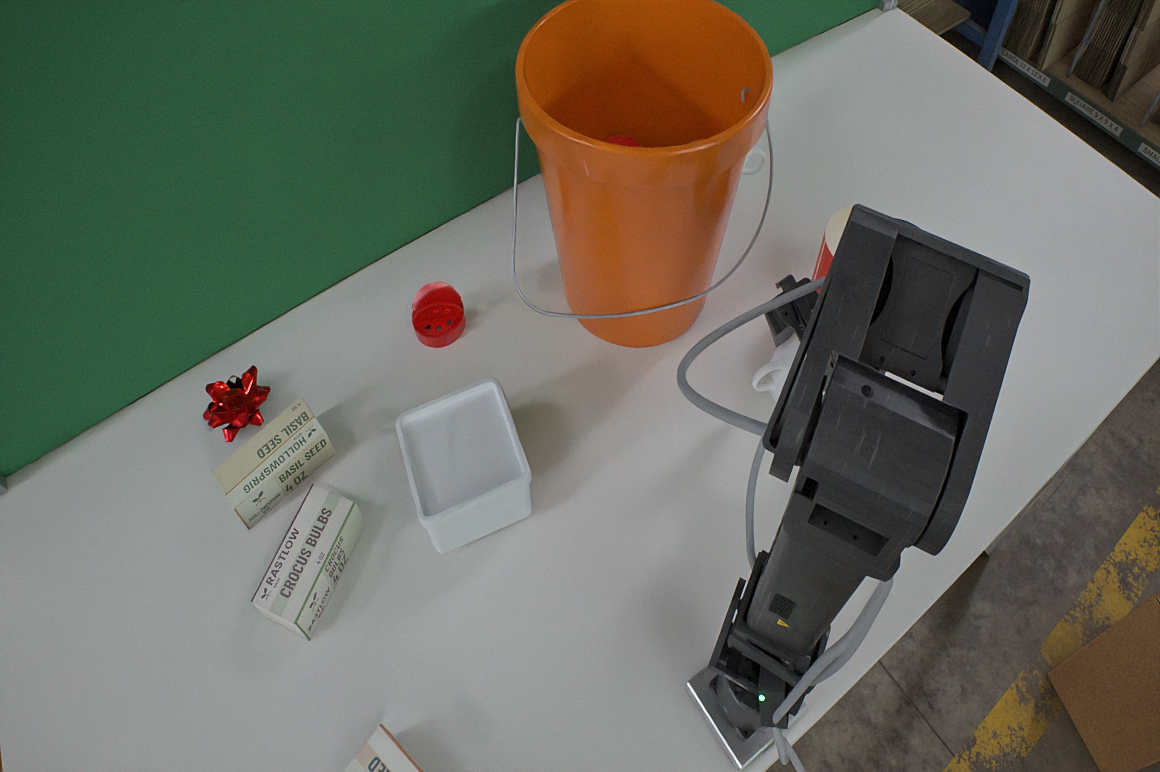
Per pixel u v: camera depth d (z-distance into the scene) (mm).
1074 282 894
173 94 652
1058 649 1451
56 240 661
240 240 792
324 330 876
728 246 933
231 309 839
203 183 725
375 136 821
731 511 737
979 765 1340
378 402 818
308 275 881
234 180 745
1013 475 749
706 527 729
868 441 297
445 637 675
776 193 986
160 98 647
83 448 793
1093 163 1021
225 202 753
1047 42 2274
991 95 1110
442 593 698
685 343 852
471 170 941
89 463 782
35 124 590
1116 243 932
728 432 787
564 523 735
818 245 932
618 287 760
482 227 961
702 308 865
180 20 617
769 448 367
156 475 772
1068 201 976
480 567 712
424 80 816
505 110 913
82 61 585
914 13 2337
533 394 818
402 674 657
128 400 821
